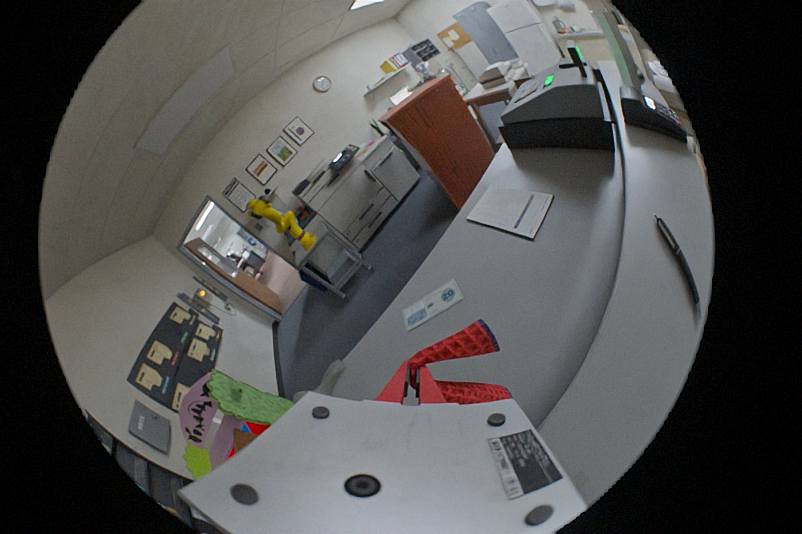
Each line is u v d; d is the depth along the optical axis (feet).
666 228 0.179
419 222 7.616
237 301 9.444
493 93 4.362
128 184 3.006
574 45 0.495
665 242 0.187
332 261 8.516
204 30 1.674
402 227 8.200
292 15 3.598
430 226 7.021
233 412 1.583
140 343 2.739
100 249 2.394
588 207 0.963
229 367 5.416
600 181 0.930
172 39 1.091
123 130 1.651
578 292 0.800
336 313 7.591
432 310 1.511
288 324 9.823
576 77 0.775
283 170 9.179
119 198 2.792
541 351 0.795
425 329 1.449
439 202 7.512
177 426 1.904
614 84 0.478
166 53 1.292
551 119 1.248
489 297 1.250
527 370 0.788
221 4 1.256
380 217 9.014
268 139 8.446
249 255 25.612
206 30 1.727
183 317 5.219
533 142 1.612
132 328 2.755
